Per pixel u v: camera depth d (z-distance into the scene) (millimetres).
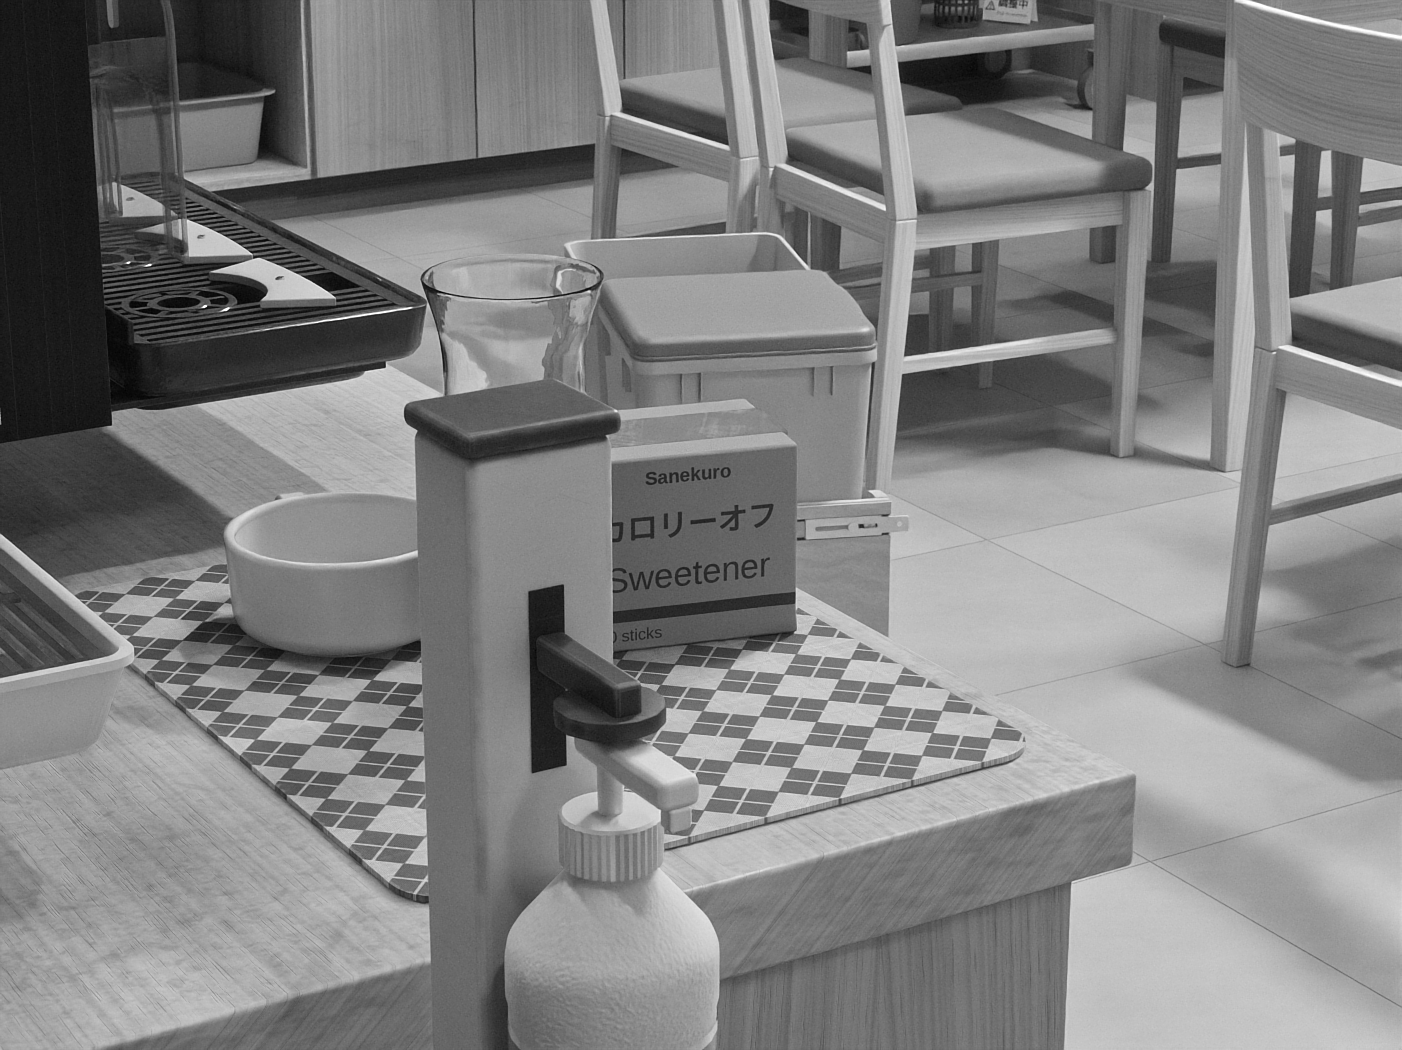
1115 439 4493
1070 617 3879
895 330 4262
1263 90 3455
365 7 5788
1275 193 3535
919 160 4344
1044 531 4188
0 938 1187
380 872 1235
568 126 6088
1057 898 1341
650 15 6114
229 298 1659
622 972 918
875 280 5456
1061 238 5749
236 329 1601
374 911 1209
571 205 5996
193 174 5796
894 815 1295
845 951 1285
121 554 1600
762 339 3203
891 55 4130
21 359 1524
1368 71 3287
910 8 6654
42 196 1506
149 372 1571
